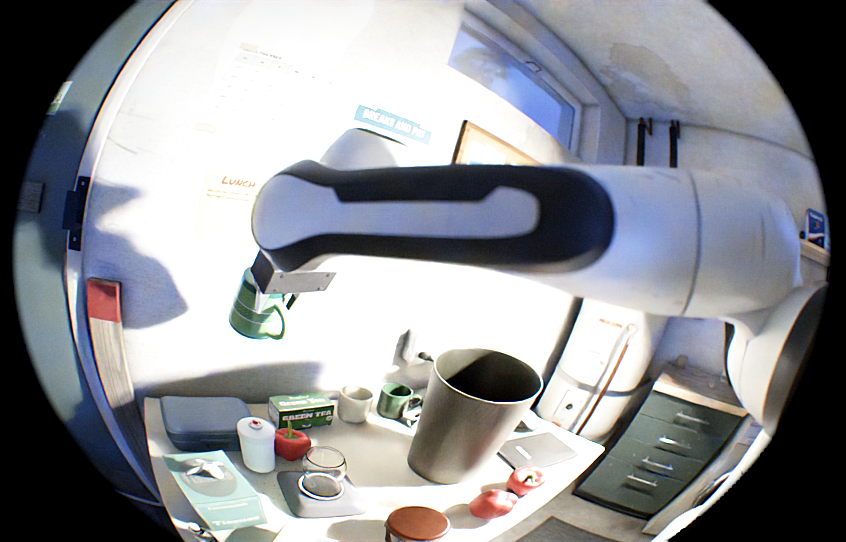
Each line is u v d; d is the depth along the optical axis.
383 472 0.522
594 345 1.238
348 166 0.314
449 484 0.507
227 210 0.552
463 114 0.840
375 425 0.712
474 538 0.324
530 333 1.344
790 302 0.078
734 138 1.020
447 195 0.160
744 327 0.115
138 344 0.460
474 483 0.518
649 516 0.653
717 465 0.470
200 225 0.524
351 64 0.612
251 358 0.644
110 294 0.383
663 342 1.350
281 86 0.539
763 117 0.639
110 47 0.207
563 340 1.611
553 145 1.136
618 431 1.380
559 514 0.909
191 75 0.408
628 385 1.147
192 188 0.495
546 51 1.032
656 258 0.136
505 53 1.050
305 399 0.644
